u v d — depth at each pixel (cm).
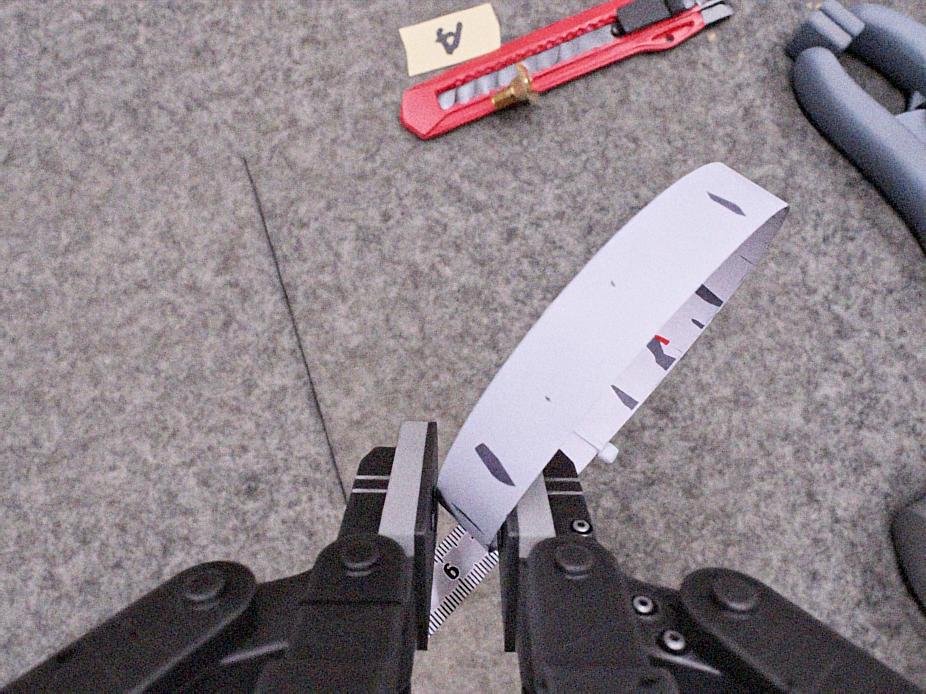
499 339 27.8
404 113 28.5
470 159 28.8
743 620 7.2
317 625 7.1
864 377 26.4
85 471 28.1
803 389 26.6
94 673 6.5
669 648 7.3
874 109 25.4
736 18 28.6
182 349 28.3
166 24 30.8
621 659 6.7
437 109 28.4
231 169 29.1
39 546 27.8
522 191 28.5
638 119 28.4
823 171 27.5
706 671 7.2
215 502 27.4
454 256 28.4
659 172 28.1
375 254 28.7
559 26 28.6
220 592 7.5
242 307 28.4
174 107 30.3
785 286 27.1
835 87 25.6
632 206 28.0
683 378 27.0
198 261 28.8
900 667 25.1
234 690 7.5
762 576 25.9
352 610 7.3
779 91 28.1
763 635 7.0
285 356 28.0
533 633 7.2
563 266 28.0
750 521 26.2
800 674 6.5
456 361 27.9
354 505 10.1
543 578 7.8
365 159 29.2
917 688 6.3
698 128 28.2
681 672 7.3
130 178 30.0
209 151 29.9
